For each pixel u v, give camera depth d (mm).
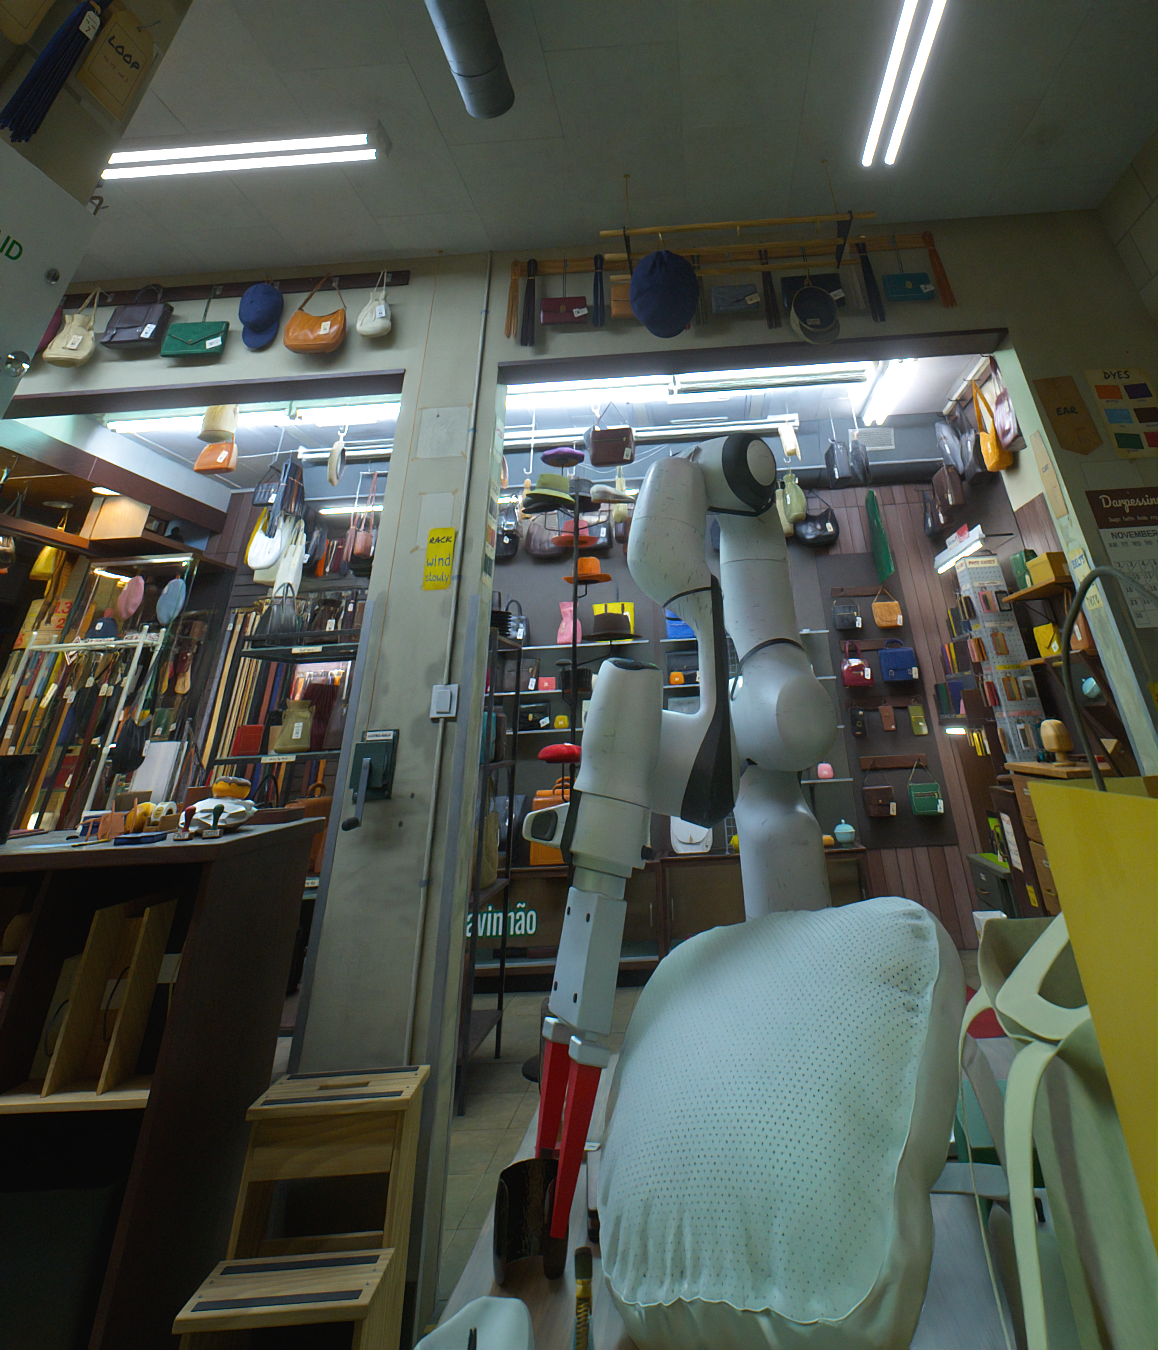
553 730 4812
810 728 948
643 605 5466
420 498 2807
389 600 2603
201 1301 1483
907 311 3144
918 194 3239
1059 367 2953
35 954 1811
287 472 5535
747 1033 574
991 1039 965
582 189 3099
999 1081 729
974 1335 509
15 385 974
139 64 1402
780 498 5518
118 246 3290
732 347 3084
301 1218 1796
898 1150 490
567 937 735
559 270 3360
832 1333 444
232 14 2282
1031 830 3553
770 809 971
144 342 3185
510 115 2708
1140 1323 396
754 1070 549
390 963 2052
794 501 5148
